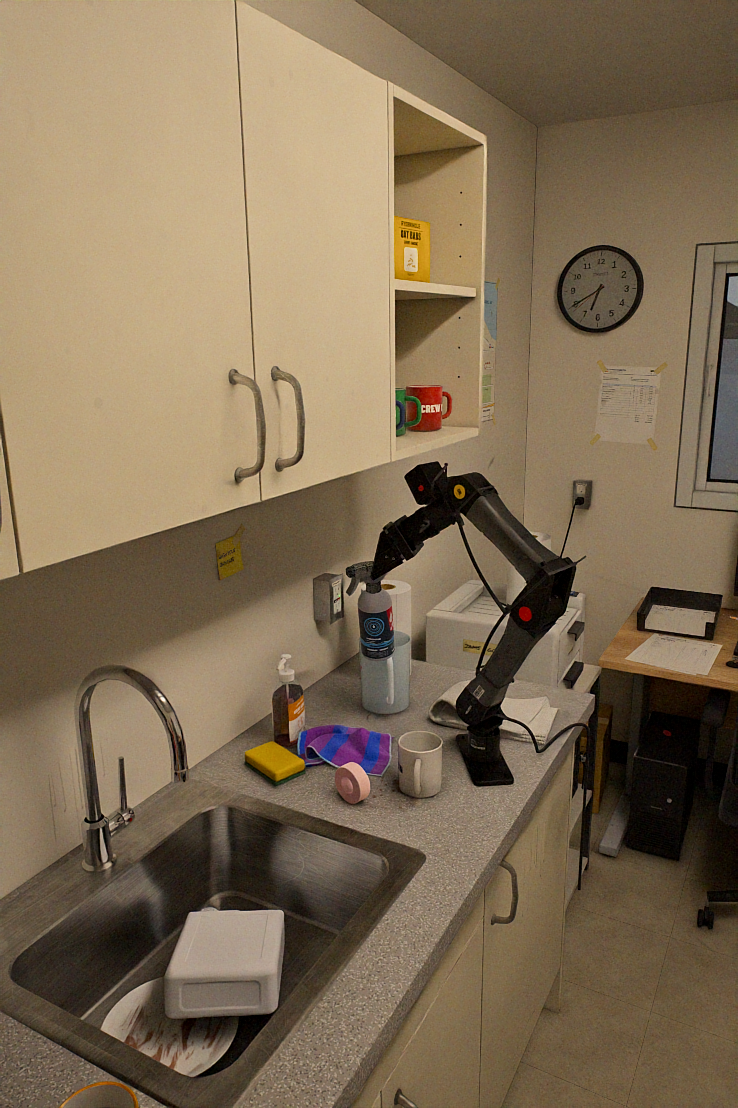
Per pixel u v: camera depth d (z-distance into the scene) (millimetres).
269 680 1791
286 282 1120
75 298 811
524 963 1730
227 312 1018
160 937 1352
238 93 990
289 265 1122
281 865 1413
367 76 1244
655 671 2448
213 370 1007
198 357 980
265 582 1735
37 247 766
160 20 867
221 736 1659
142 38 849
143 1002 1222
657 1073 1934
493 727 1562
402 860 1286
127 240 862
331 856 1354
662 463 2966
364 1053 944
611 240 2870
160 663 1472
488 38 2024
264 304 1082
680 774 2617
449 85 2242
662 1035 2038
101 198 825
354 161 1239
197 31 917
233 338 1034
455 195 1722
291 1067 927
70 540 840
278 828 1401
